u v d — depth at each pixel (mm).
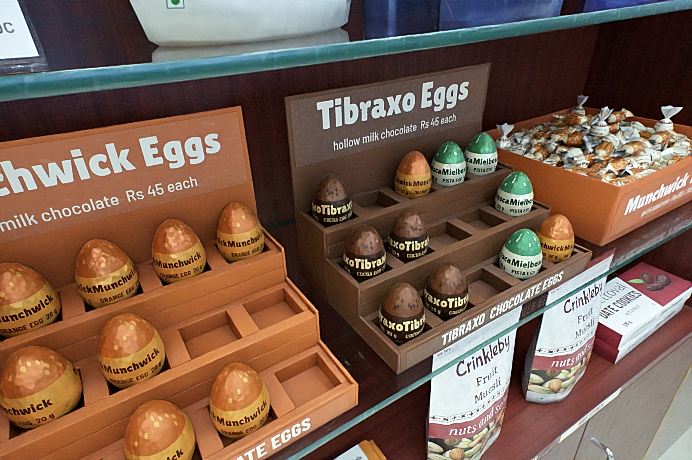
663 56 807
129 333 314
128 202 376
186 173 392
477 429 566
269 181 614
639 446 1042
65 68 437
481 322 437
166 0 199
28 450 288
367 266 422
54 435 293
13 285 316
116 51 454
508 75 795
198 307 386
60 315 368
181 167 388
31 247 351
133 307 352
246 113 555
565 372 659
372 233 420
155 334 334
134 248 396
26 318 322
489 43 736
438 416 544
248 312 409
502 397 586
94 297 346
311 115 444
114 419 314
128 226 385
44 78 154
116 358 312
